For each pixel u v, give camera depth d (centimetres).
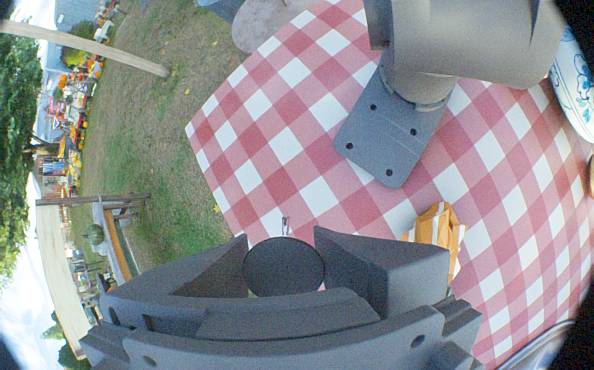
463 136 12.5
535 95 7.7
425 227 11.9
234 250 8.3
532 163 8.7
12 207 332.7
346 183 17.4
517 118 9.4
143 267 209.8
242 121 22.2
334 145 16.8
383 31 5.5
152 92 190.6
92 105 390.7
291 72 19.5
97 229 121.3
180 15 181.8
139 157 200.0
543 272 6.8
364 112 15.6
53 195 676.4
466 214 12.5
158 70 163.6
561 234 5.9
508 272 9.6
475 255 11.8
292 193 19.6
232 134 22.8
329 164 18.0
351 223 17.2
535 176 8.5
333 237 7.7
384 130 14.9
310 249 8.2
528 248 8.6
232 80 22.9
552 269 6.0
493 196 11.2
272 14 49.5
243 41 57.3
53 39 56.0
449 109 13.0
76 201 110.6
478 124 11.7
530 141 8.7
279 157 20.2
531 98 8.0
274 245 8.2
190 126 26.2
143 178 195.5
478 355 9.3
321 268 8.3
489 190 11.4
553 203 7.0
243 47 58.0
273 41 20.4
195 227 154.5
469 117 12.1
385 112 14.8
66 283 73.4
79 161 422.6
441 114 12.6
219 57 143.9
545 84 6.5
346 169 17.4
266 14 50.3
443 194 13.6
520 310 7.7
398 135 14.4
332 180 17.9
